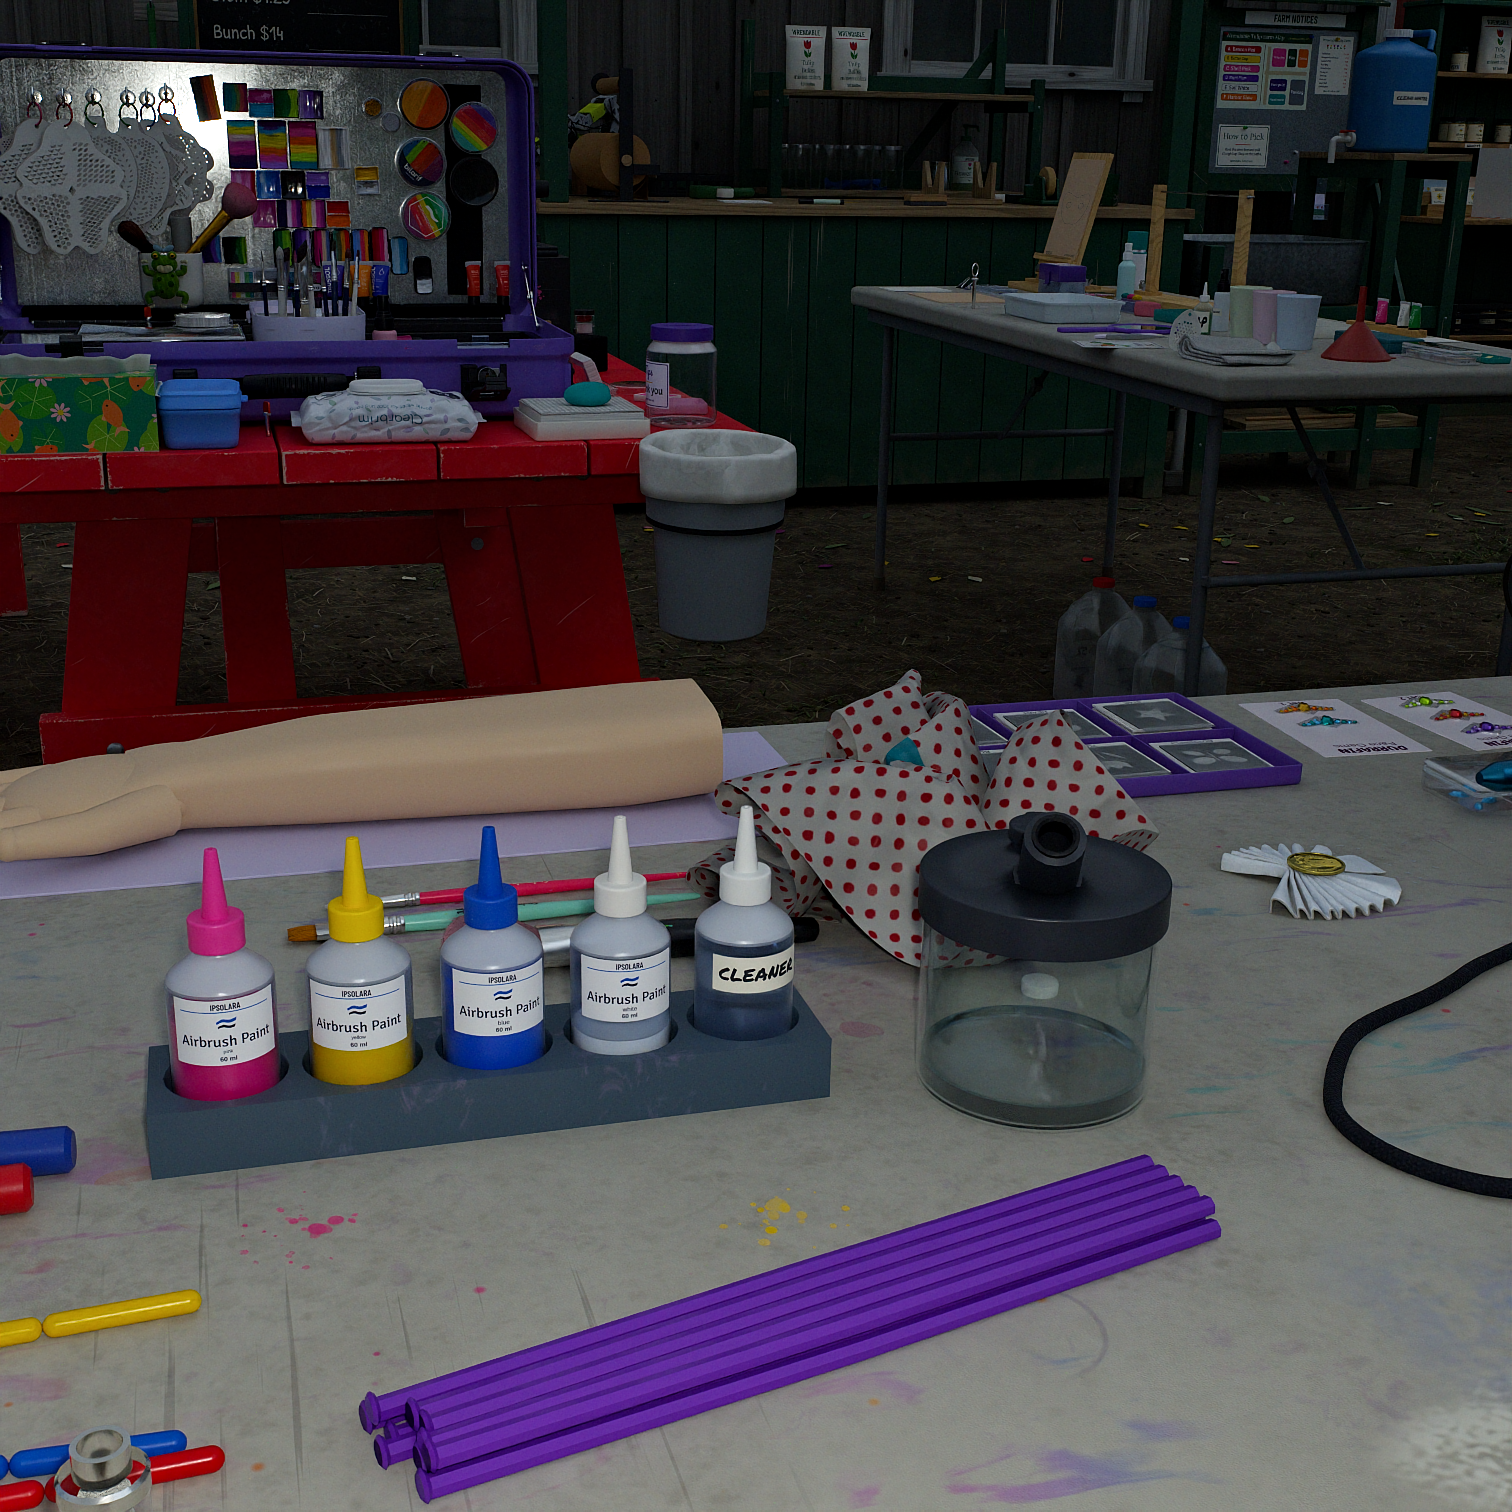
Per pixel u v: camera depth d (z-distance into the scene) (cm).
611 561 258.5
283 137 251.2
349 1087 65.5
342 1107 65.2
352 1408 52.8
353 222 257.8
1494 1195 64.3
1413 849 96.6
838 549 526.0
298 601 456.2
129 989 78.2
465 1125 66.7
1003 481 595.5
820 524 559.8
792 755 109.5
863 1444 51.7
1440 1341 56.7
